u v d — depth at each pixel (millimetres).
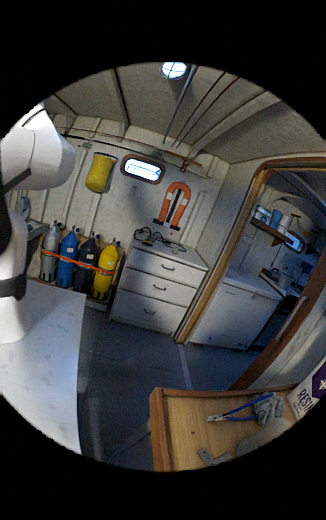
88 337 1567
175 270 1690
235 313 1890
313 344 544
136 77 659
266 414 320
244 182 1503
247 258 2304
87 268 1826
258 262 2384
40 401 208
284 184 1582
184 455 222
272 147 987
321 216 1718
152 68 538
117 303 1774
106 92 907
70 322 417
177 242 2199
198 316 1845
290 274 2514
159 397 338
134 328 1935
